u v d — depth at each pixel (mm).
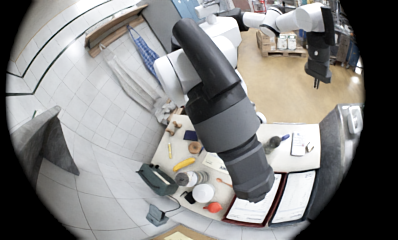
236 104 100
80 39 578
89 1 487
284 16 171
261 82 1481
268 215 132
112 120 959
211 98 99
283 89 1176
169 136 788
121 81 1010
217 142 101
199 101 110
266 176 67
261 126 511
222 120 99
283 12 2046
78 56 604
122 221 124
